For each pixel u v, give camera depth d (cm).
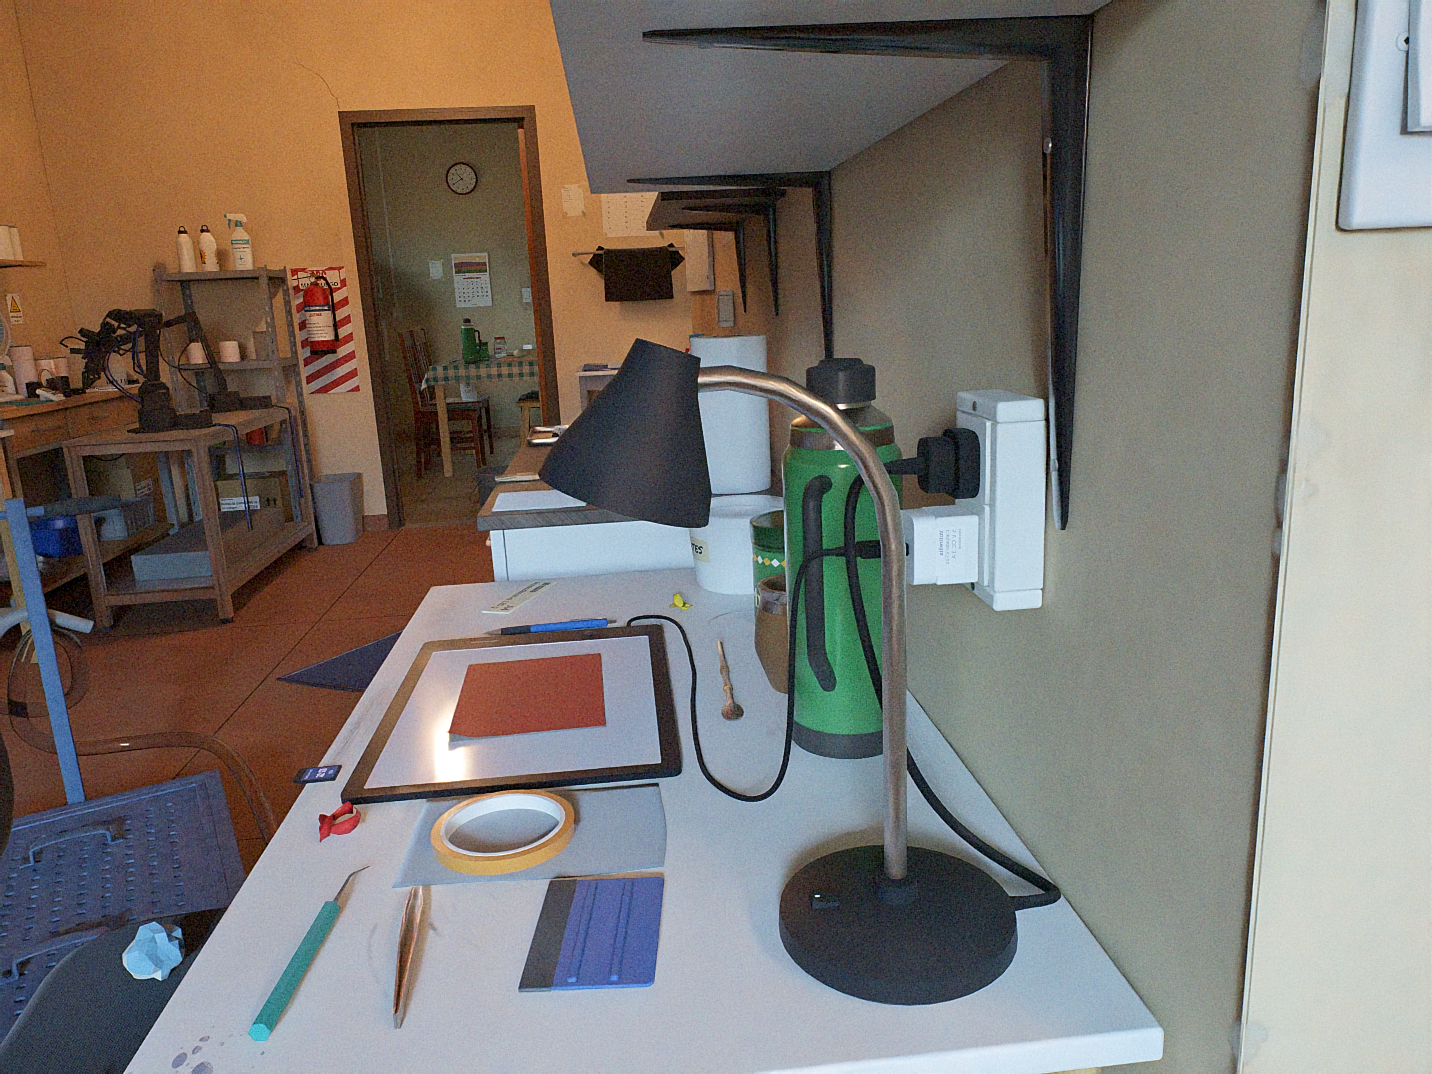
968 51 50.1
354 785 75.7
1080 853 57.9
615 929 57.3
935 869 58.3
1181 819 46.7
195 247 498.1
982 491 60.3
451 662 101.0
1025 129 58.7
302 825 71.4
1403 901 42.0
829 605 74.7
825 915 54.6
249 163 492.0
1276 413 38.0
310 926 59.6
